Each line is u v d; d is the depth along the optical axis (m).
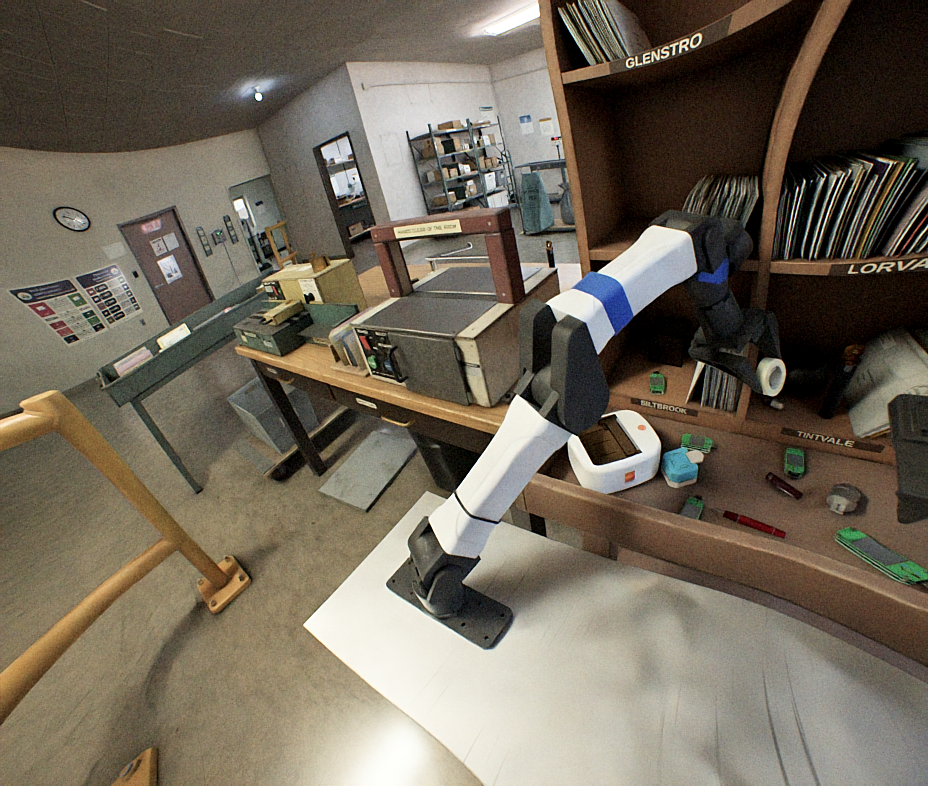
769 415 0.606
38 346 4.558
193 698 1.097
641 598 0.463
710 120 0.593
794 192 0.423
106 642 1.349
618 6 0.466
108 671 1.250
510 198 7.585
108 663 1.275
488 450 0.456
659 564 1.025
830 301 0.624
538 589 0.521
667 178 0.705
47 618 1.534
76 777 1.043
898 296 0.570
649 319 0.917
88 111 3.635
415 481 1.852
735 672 0.356
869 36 0.475
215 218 6.210
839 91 0.499
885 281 0.568
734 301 0.457
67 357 4.783
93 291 4.895
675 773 0.311
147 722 1.080
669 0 0.541
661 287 0.407
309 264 1.520
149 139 4.699
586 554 0.549
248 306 2.212
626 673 0.386
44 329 4.573
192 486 2.079
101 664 1.280
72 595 1.605
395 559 0.622
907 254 0.392
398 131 5.439
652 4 0.553
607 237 0.695
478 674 0.431
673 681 0.364
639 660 0.394
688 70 0.526
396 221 0.926
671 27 0.554
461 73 6.177
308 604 1.365
